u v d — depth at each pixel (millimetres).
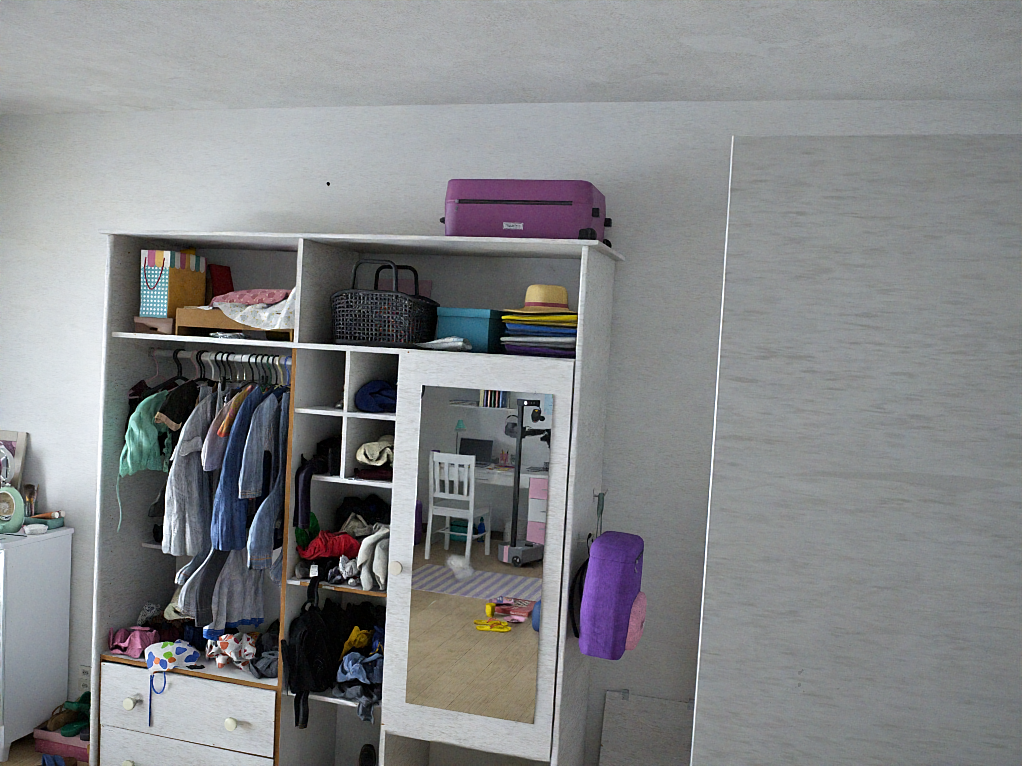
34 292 4259
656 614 3520
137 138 4093
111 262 3554
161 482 3932
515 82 3336
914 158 909
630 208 3515
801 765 952
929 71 2916
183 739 3524
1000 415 890
